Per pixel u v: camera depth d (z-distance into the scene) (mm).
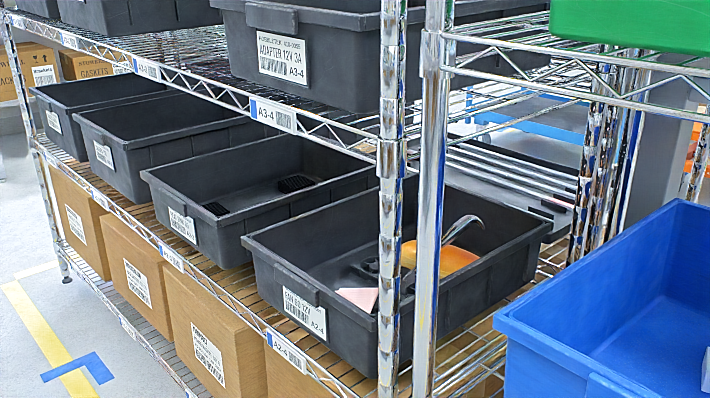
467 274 846
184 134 1317
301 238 1015
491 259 878
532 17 600
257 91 1702
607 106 867
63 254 1926
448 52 512
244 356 1112
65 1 1280
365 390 895
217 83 819
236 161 1336
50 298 1883
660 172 878
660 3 398
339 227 1069
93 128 1337
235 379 1134
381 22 551
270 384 1072
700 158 1234
